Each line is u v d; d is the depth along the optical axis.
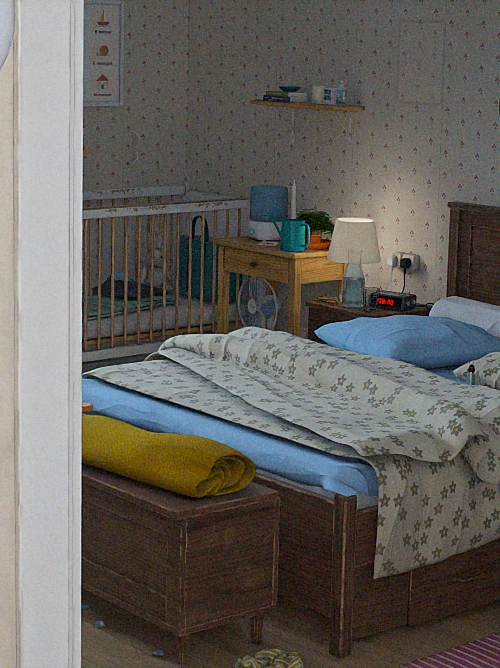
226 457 4.345
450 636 4.588
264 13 7.467
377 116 6.960
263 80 7.521
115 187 7.794
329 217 7.083
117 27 7.644
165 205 7.184
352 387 4.994
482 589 4.780
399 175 6.893
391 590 4.533
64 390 1.615
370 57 6.956
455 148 6.625
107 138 7.720
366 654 4.444
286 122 7.358
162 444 4.415
